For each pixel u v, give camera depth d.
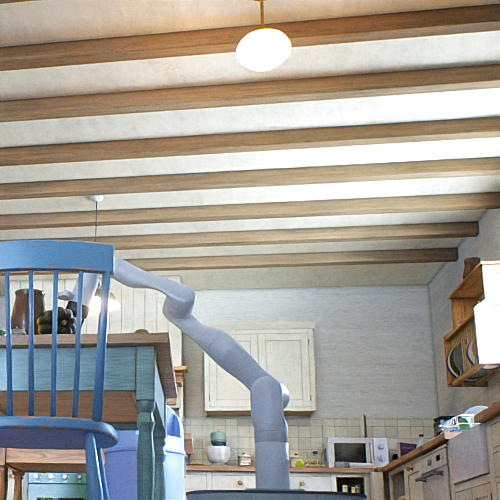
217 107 4.557
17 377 2.484
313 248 6.747
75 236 6.682
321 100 4.623
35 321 2.660
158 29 4.063
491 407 4.041
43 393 2.628
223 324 7.380
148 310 7.467
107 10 3.938
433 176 5.260
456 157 5.196
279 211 5.897
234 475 6.858
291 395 7.160
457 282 6.628
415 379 7.302
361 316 7.523
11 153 5.258
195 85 4.524
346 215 6.100
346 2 3.821
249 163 5.372
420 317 7.421
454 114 4.714
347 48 4.156
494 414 4.055
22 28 4.094
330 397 7.405
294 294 7.690
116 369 2.431
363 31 3.884
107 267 2.133
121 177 5.621
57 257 2.125
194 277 7.526
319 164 5.351
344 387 7.402
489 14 3.785
